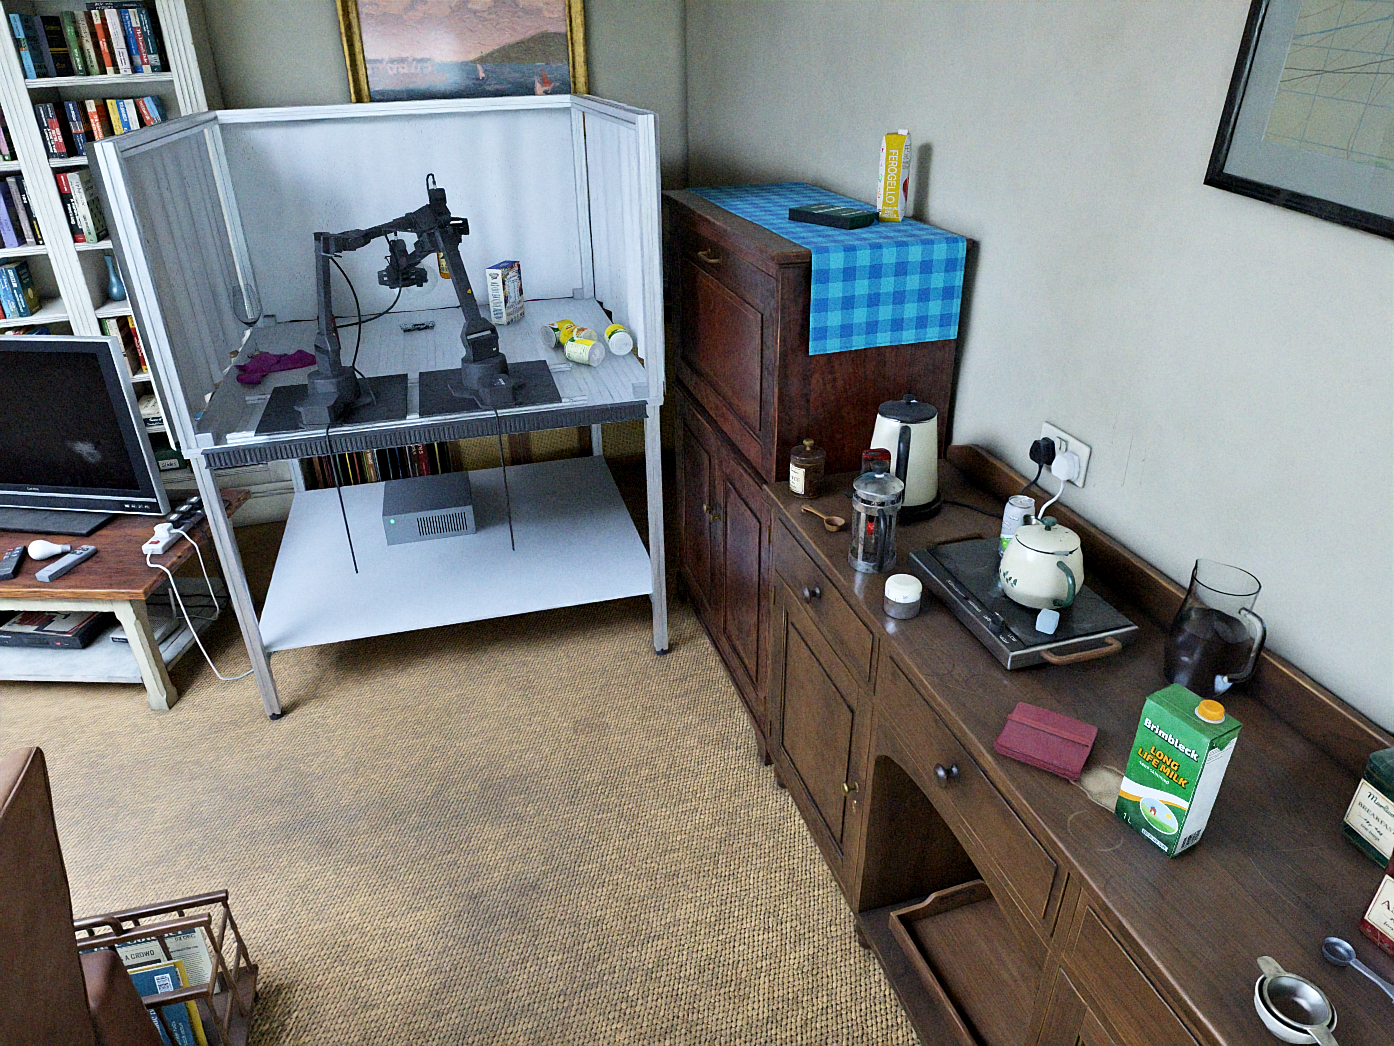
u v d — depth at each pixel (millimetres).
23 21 2959
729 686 2834
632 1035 1836
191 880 2197
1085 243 1654
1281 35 1198
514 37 3610
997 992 1759
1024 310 1859
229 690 2858
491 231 3406
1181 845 1103
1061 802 1197
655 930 2057
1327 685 1294
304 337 3170
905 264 1935
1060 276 1735
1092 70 1567
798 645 2068
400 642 3075
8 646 2881
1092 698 1384
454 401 2485
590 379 2703
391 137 3170
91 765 2561
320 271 2349
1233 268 1349
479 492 3560
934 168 2105
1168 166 1439
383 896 2151
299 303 3349
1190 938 1009
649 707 2752
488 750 2596
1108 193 1578
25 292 3300
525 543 3190
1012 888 1304
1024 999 1744
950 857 1936
